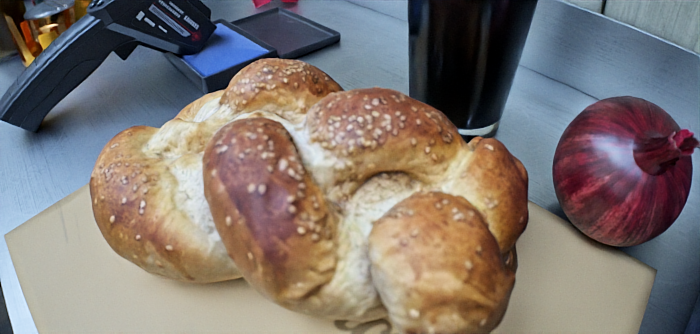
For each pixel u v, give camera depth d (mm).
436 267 129
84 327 163
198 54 348
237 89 204
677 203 165
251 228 140
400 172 179
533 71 356
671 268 189
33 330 158
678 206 167
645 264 192
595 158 175
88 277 185
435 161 174
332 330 170
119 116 299
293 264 140
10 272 181
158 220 161
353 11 461
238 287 187
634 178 165
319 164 166
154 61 371
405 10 431
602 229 180
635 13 273
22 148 267
